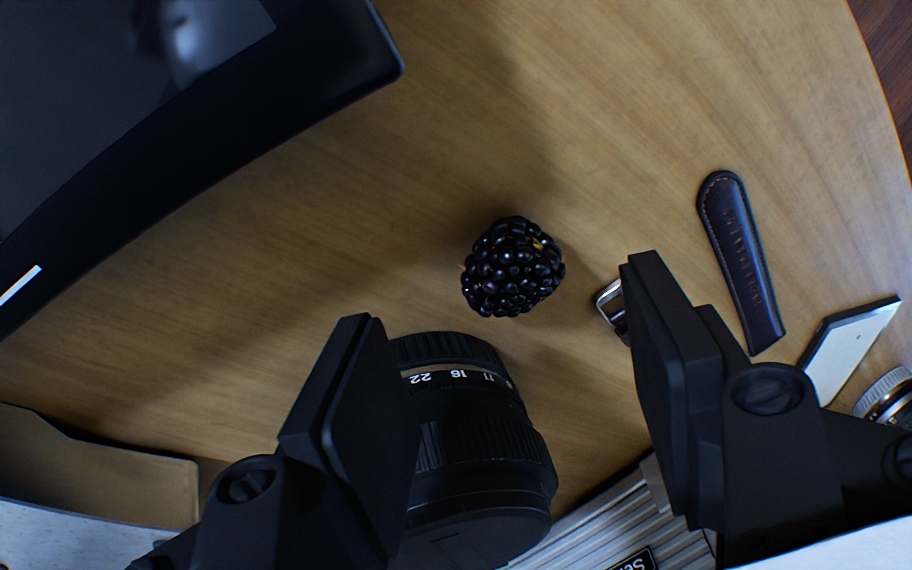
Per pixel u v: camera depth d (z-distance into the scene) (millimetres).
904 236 206
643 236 168
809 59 131
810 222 182
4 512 140
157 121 81
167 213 93
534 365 202
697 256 180
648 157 147
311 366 177
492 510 137
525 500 143
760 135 149
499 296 144
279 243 142
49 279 95
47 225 87
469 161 138
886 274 225
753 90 137
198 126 84
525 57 121
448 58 117
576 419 237
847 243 197
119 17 68
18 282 94
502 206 149
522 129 134
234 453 204
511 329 185
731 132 146
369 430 92
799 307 221
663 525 253
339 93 86
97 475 164
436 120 128
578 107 132
